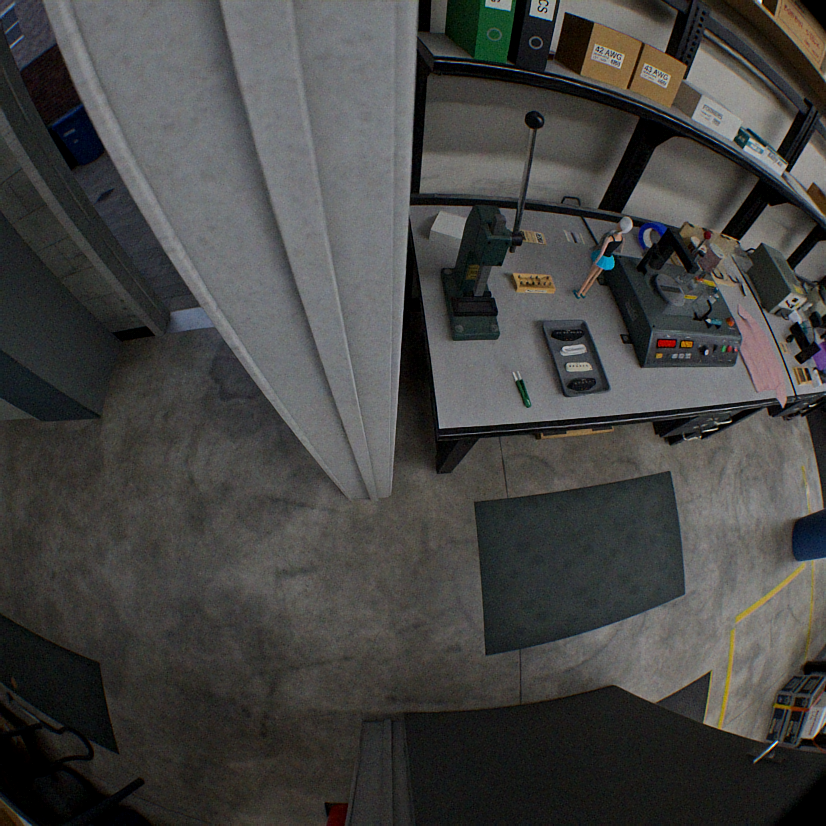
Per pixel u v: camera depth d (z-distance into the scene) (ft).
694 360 2.506
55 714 2.858
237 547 4.468
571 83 1.314
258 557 4.423
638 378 2.552
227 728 3.375
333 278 0.832
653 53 1.054
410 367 5.474
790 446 4.709
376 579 4.326
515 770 1.994
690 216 3.495
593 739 2.206
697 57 1.340
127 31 0.227
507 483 4.779
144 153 0.462
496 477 4.816
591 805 1.152
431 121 2.829
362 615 4.140
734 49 0.843
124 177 0.479
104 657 3.615
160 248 6.774
